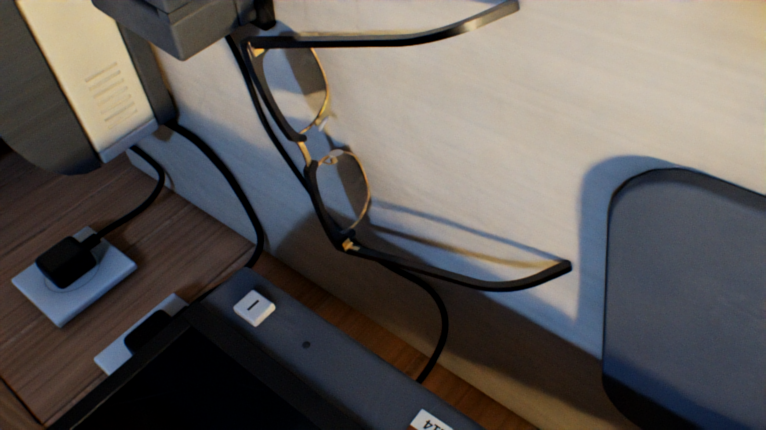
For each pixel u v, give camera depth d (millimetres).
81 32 418
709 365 279
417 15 278
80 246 573
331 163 363
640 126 239
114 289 582
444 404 271
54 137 437
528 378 414
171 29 302
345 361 289
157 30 311
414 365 502
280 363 291
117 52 445
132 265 585
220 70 428
